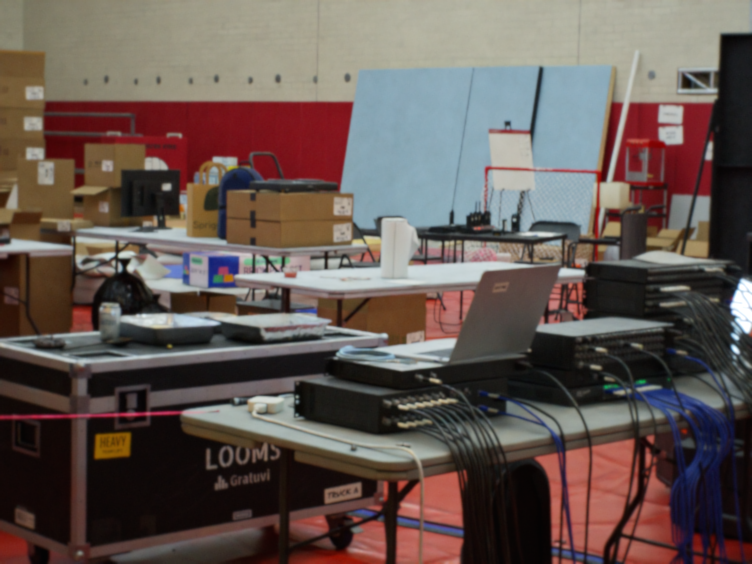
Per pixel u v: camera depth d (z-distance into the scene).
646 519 5.987
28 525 4.884
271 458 5.149
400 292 7.244
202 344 5.126
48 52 31.110
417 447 3.472
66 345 5.021
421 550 3.342
